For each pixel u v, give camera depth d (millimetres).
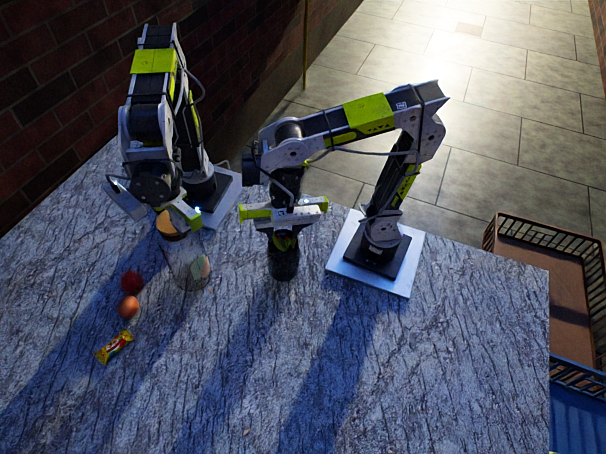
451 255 1009
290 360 821
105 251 979
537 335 875
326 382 795
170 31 733
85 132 1334
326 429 739
